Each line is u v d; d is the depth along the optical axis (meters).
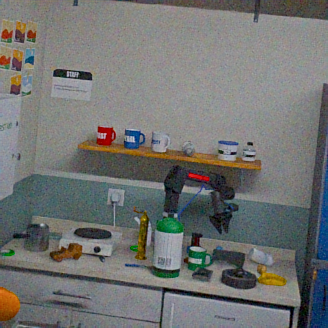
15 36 3.367
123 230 3.795
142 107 3.784
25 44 3.523
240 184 3.705
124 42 3.788
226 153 3.584
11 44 3.330
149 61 3.773
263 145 3.706
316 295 3.242
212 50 3.729
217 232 3.747
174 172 3.468
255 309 3.148
